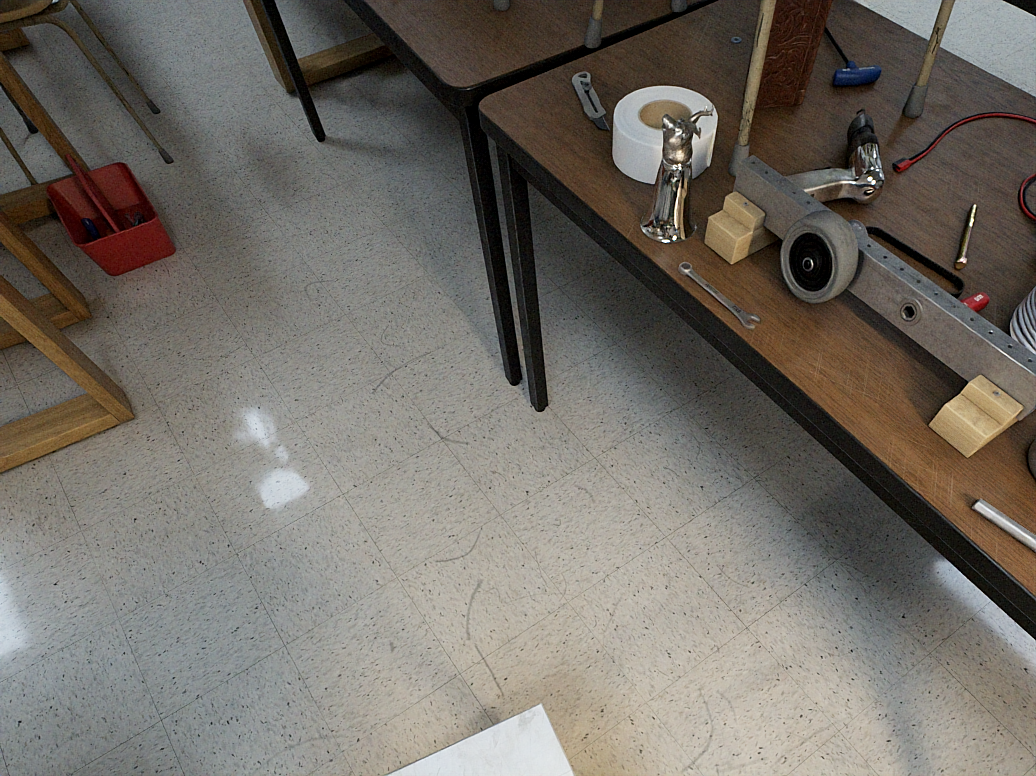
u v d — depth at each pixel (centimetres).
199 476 155.3
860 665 132.5
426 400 165.5
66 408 158.6
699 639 135.5
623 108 86.3
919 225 83.1
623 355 172.0
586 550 145.3
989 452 66.7
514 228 113.4
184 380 169.3
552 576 142.4
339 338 175.8
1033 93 225.8
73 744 126.2
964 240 80.3
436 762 52.8
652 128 84.2
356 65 234.4
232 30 249.3
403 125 221.4
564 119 94.6
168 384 168.7
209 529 148.5
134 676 132.5
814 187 81.8
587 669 132.7
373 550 145.7
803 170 88.6
